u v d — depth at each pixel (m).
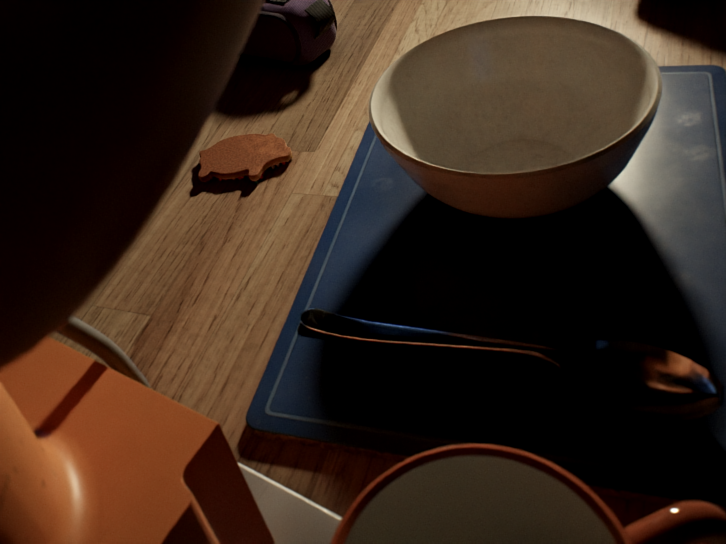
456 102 0.491
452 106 0.490
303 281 0.436
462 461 0.238
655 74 0.403
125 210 0.129
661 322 0.359
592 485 0.307
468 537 0.258
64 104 0.113
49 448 0.279
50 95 0.112
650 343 0.351
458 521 0.254
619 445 0.317
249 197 0.519
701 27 0.551
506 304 0.389
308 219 0.487
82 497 0.263
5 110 0.107
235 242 0.486
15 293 0.112
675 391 0.326
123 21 0.122
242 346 0.416
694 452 0.307
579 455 0.318
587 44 0.461
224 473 0.282
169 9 0.131
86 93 0.116
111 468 0.272
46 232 0.113
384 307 0.407
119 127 0.122
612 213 0.421
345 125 0.559
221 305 0.445
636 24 0.574
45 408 0.301
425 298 0.405
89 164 0.118
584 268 0.395
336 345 0.394
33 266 0.113
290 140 0.561
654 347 0.336
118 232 0.130
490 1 0.654
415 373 0.369
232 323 0.432
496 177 0.370
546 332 0.370
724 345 0.341
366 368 0.378
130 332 0.445
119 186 0.125
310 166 0.530
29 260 0.112
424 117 0.481
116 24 0.121
